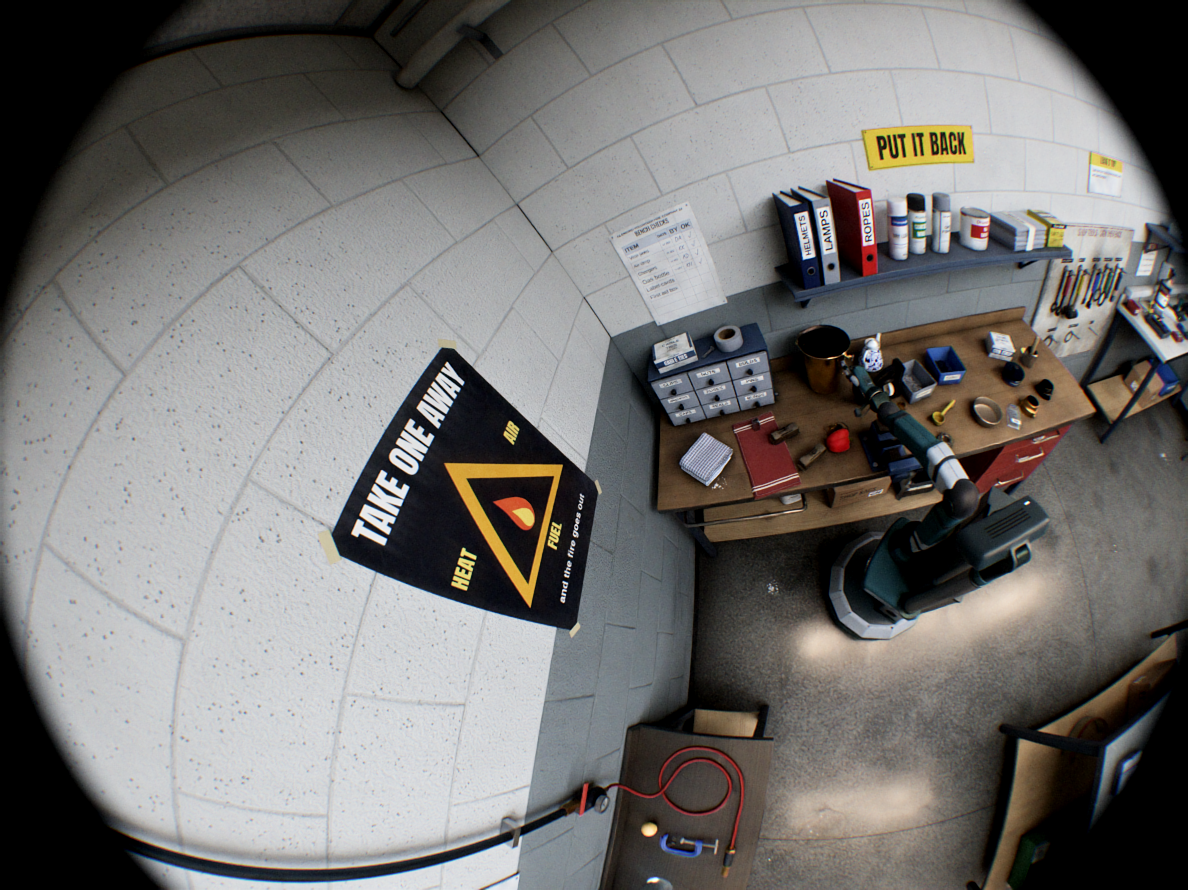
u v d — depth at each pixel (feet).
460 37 0.966
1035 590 1.594
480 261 2.135
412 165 1.519
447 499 1.602
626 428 3.991
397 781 0.781
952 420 2.195
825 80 1.038
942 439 2.176
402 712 0.998
